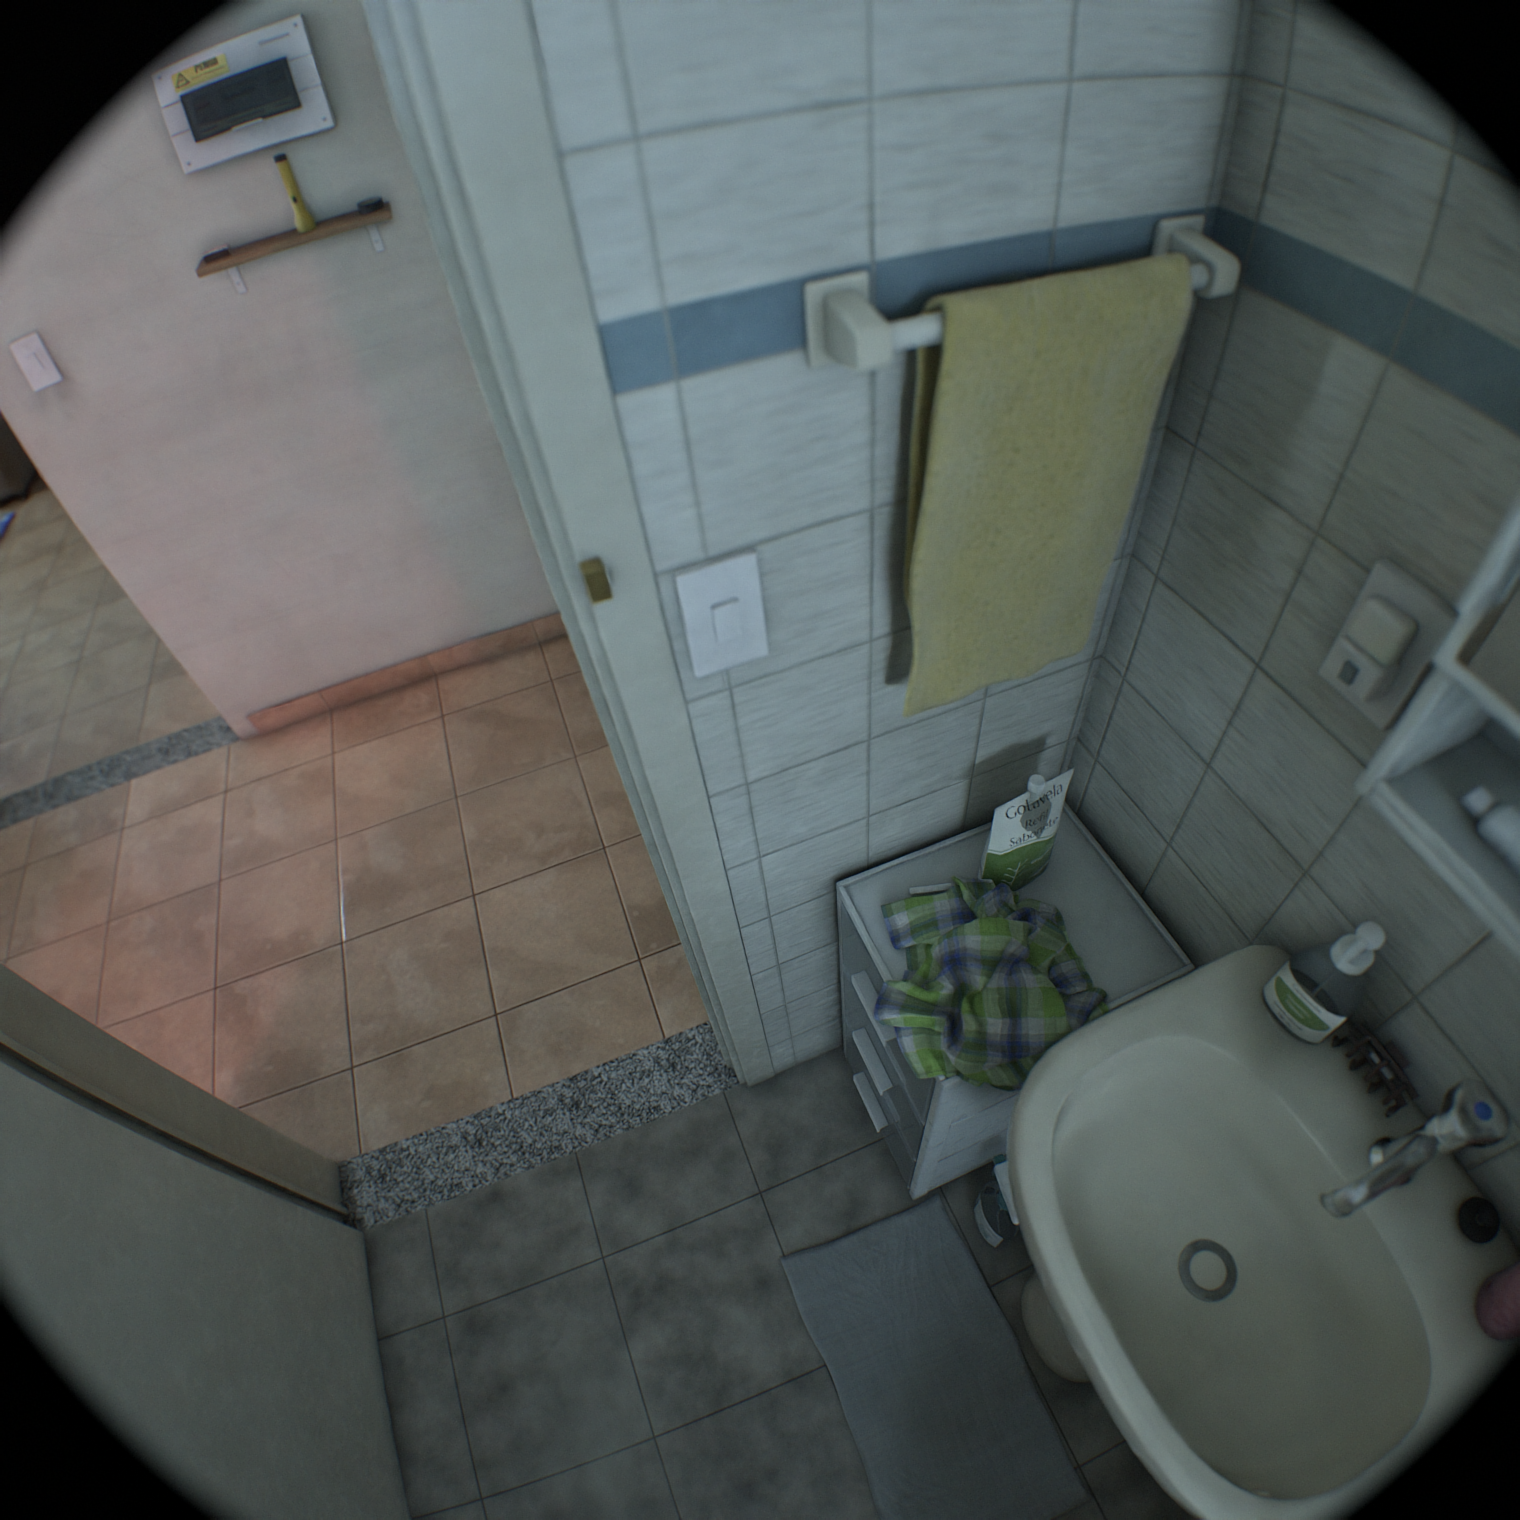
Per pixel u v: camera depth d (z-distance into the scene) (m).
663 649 0.710
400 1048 1.669
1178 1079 0.821
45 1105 0.798
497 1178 1.484
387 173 1.502
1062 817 1.149
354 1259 1.348
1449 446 0.497
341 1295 1.255
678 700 0.761
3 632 2.835
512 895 1.893
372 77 1.368
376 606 2.188
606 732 0.826
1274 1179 0.760
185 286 1.490
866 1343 1.267
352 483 1.929
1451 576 0.530
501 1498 1.148
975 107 0.484
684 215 0.475
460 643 2.374
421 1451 1.194
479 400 1.911
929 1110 1.031
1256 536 0.693
